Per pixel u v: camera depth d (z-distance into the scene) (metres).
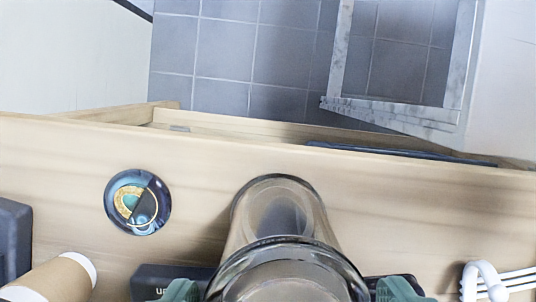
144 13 0.982
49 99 0.576
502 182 0.267
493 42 0.277
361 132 0.835
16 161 0.267
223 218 0.273
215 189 0.269
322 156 0.264
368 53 1.076
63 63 0.606
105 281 0.283
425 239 0.275
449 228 0.273
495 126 0.288
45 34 0.538
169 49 1.078
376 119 0.533
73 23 0.619
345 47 0.937
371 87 1.093
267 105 1.105
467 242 0.275
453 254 0.277
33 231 0.276
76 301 0.233
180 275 0.257
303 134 0.836
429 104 1.102
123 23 0.847
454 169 0.265
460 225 0.273
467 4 0.305
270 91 1.097
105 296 0.286
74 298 0.231
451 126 0.326
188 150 0.264
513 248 0.276
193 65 1.086
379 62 1.080
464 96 0.297
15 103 0.486
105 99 0.804
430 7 1.050
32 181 0.269
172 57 1.082
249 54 1.079
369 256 0.277
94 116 0.534
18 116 0.266
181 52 1.079
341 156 0.264
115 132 0.262
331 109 0.888
